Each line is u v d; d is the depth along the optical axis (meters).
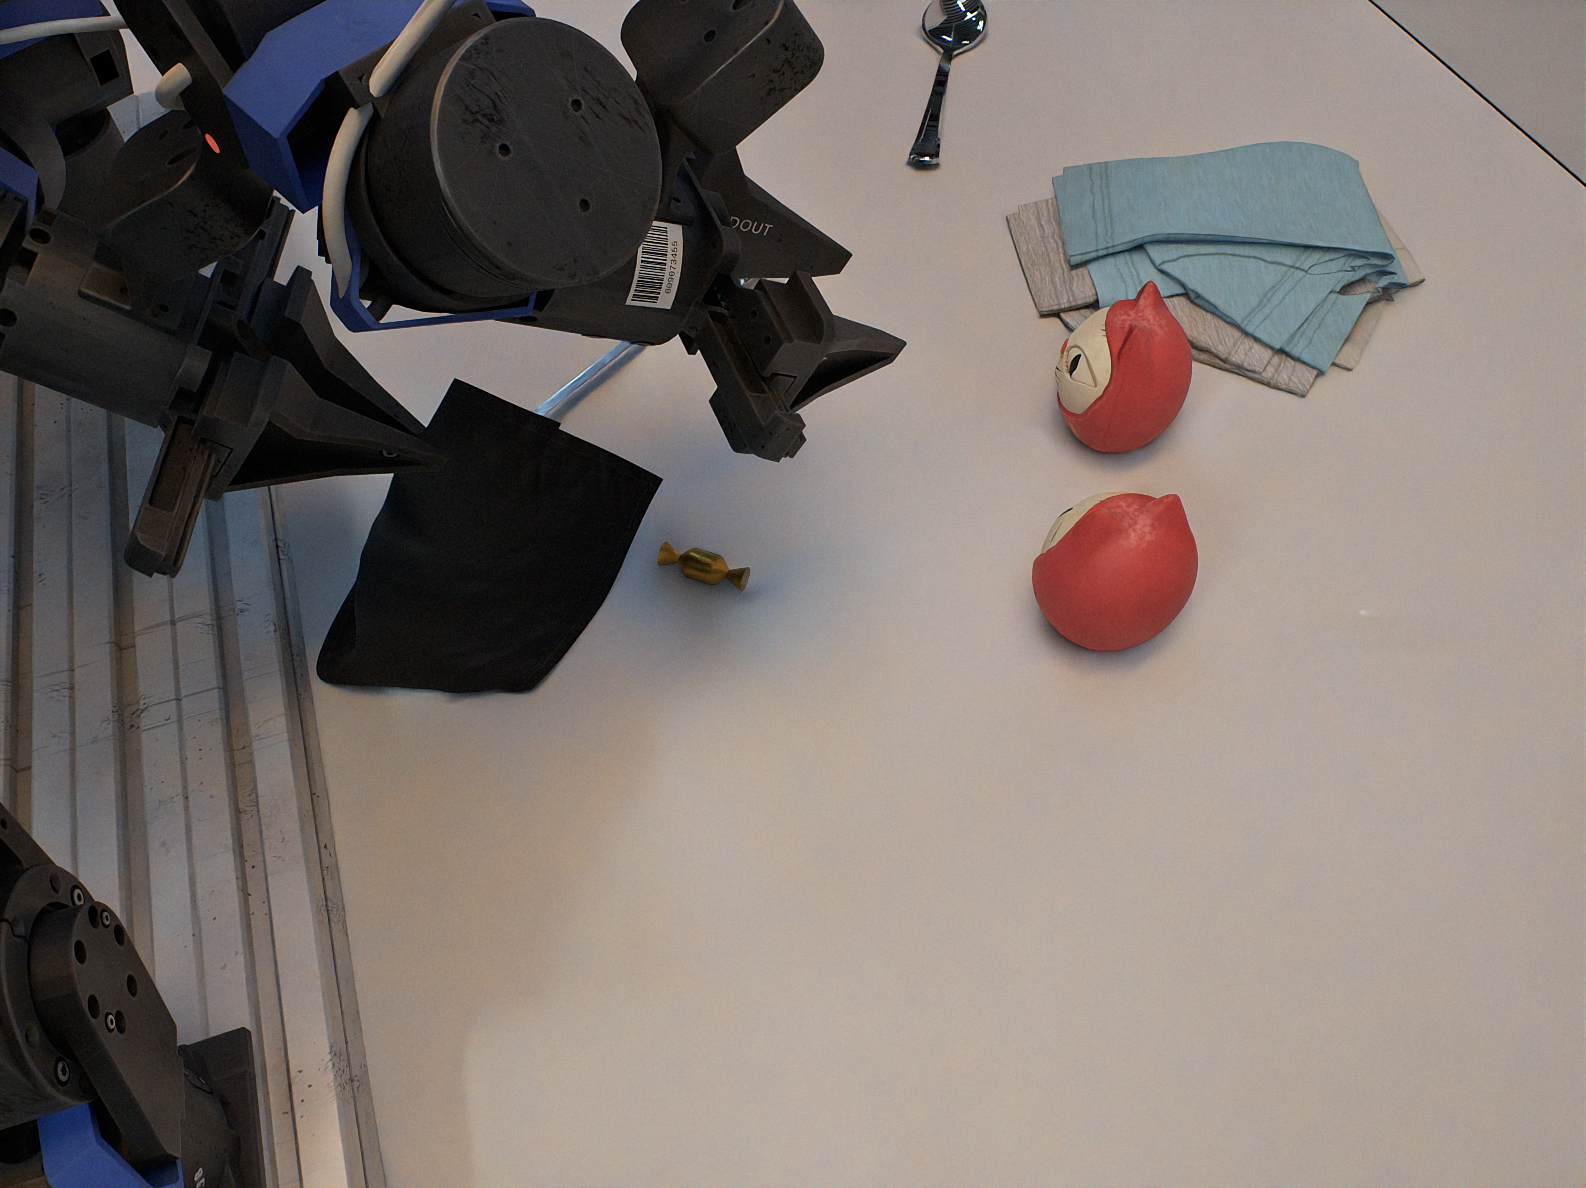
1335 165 0.663
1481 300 0.654
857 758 0.497
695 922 0.458
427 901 0.463
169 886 0.424
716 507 0.573
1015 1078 0.425
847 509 0.572
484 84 0.274
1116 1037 0.433
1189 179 0.661
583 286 0.367
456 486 0.486
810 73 0.341
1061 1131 0.415
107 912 0.306
